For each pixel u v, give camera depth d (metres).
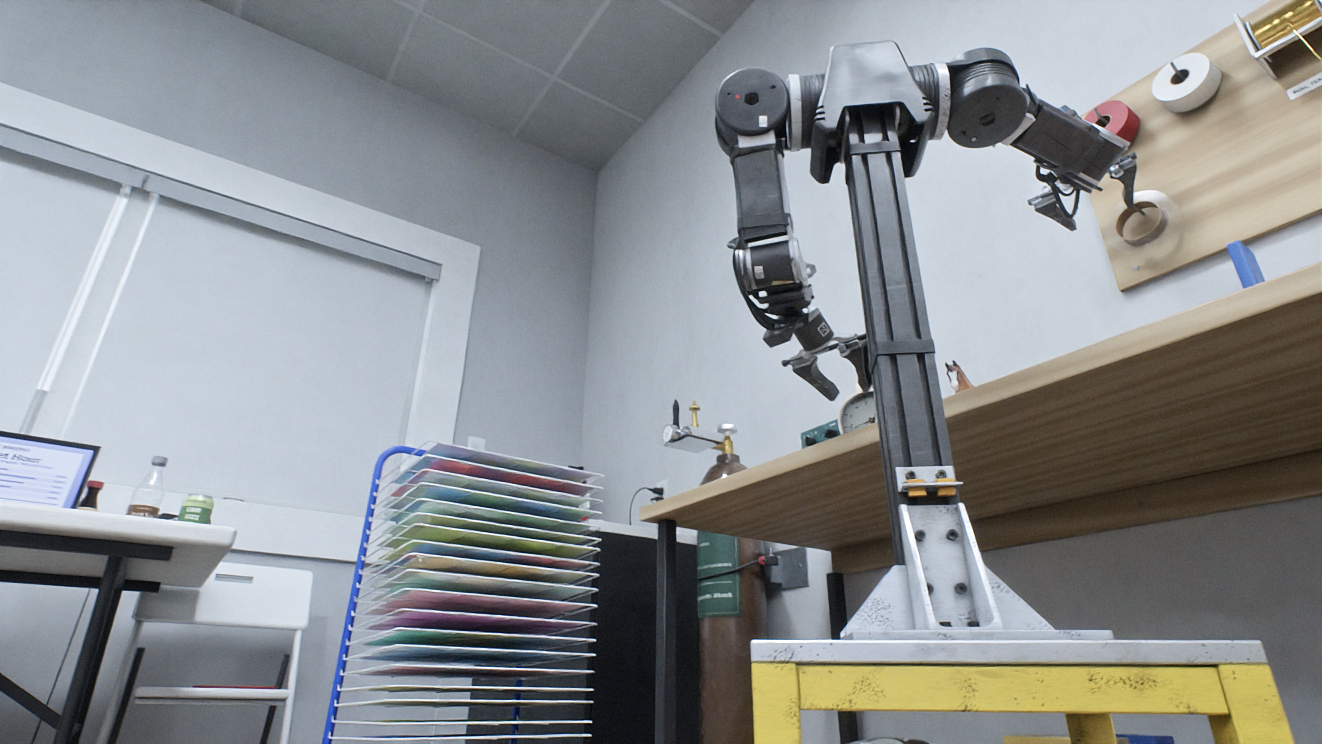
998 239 1.642
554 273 3.420
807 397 2.036
